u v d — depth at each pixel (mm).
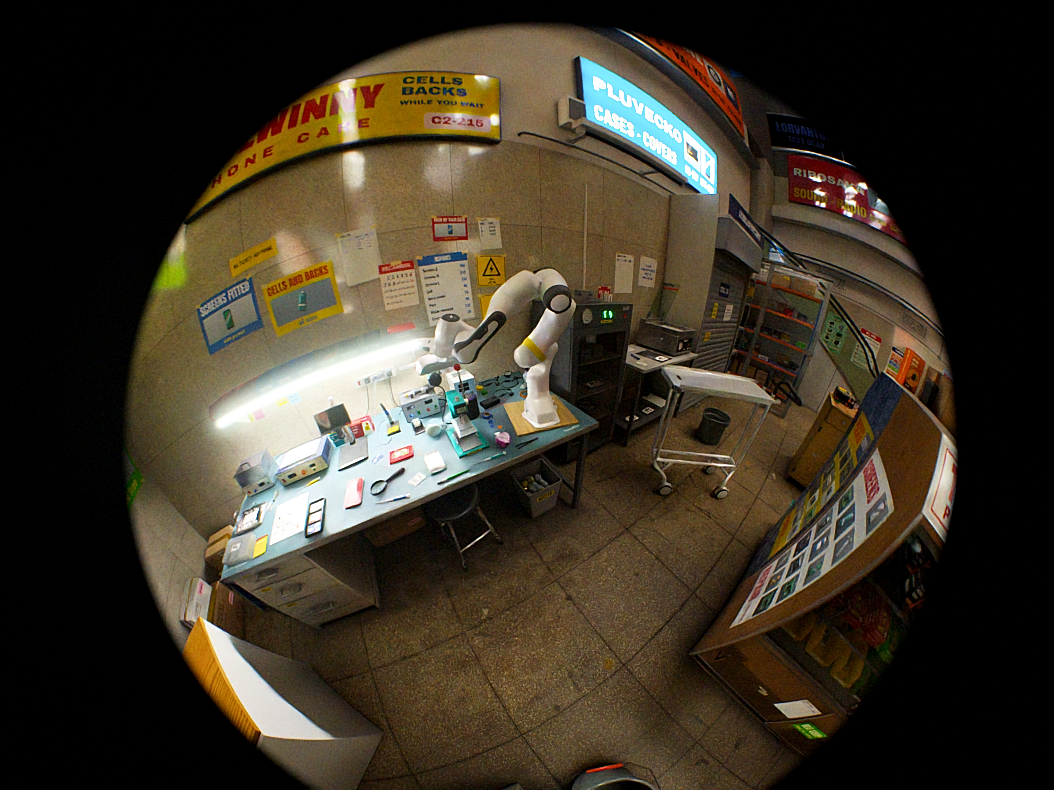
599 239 1534
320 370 893
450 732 599
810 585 383
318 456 896
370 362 1198
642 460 2061
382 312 1098
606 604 1137
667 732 551
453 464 977
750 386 1279
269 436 976
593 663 892
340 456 1007
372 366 1217
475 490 1203
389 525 1368
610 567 1314
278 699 257
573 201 1258
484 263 1254
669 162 1254
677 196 1493
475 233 1119
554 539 1489
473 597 1184
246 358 717
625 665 865
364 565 1145
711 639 744
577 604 1149
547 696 774
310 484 854
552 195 1172
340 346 975
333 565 829
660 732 560
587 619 1079
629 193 1385
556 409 1205
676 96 731
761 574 824
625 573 1274
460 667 873
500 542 1452
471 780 405
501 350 1652
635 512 1626
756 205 2636
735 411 2756
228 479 841
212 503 771
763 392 1215
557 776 443
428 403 1254
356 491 833
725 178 1679
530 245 1326
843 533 363
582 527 1554
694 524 1495
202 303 384
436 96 428
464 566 1285
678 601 1093
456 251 1130
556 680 836
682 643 903
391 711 626
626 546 1418
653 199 1509
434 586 1220
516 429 1147
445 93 431
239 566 465
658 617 1041
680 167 1324
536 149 919
